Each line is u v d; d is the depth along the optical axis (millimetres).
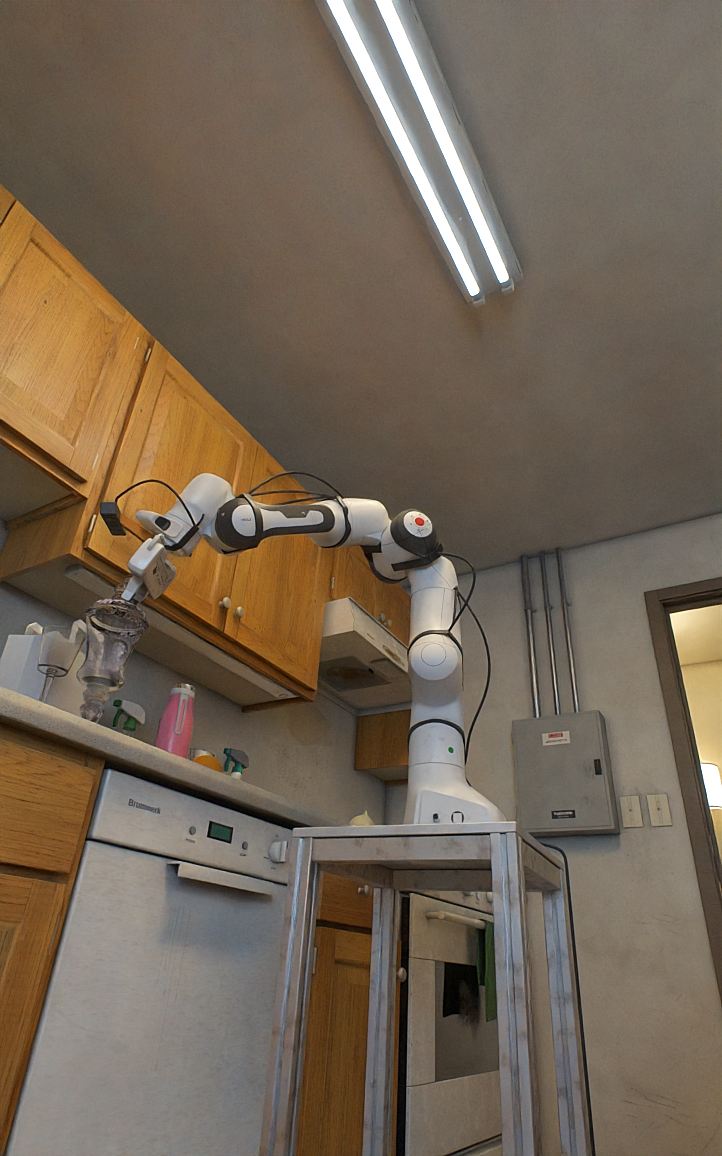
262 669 1980
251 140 1701
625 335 2133
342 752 2829
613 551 3059
